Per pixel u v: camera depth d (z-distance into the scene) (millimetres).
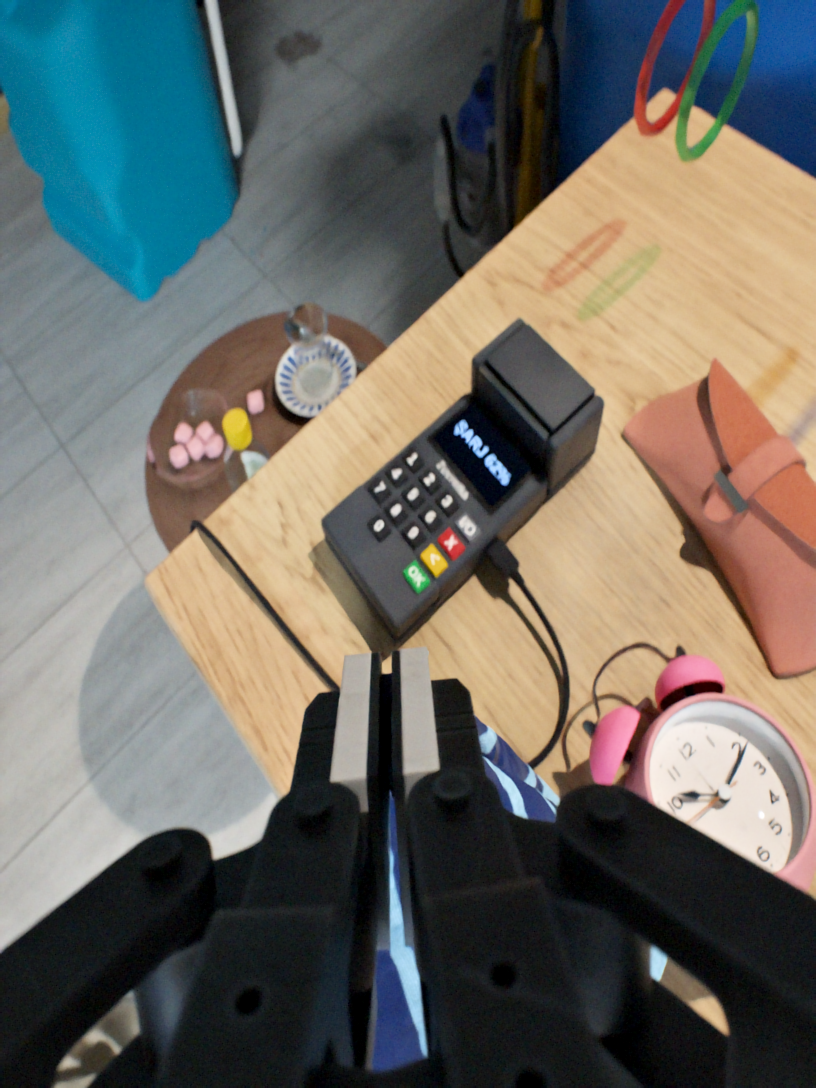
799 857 309
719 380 446
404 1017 165
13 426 1764
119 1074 89
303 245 1960
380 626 438
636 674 413
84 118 1601
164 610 455
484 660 424
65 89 1557
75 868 1307
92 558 1585
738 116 1104
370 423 504
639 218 571
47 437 1741
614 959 84
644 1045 86
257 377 1028
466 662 424
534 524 460
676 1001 90
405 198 2011
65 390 1801
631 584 438
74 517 1635
